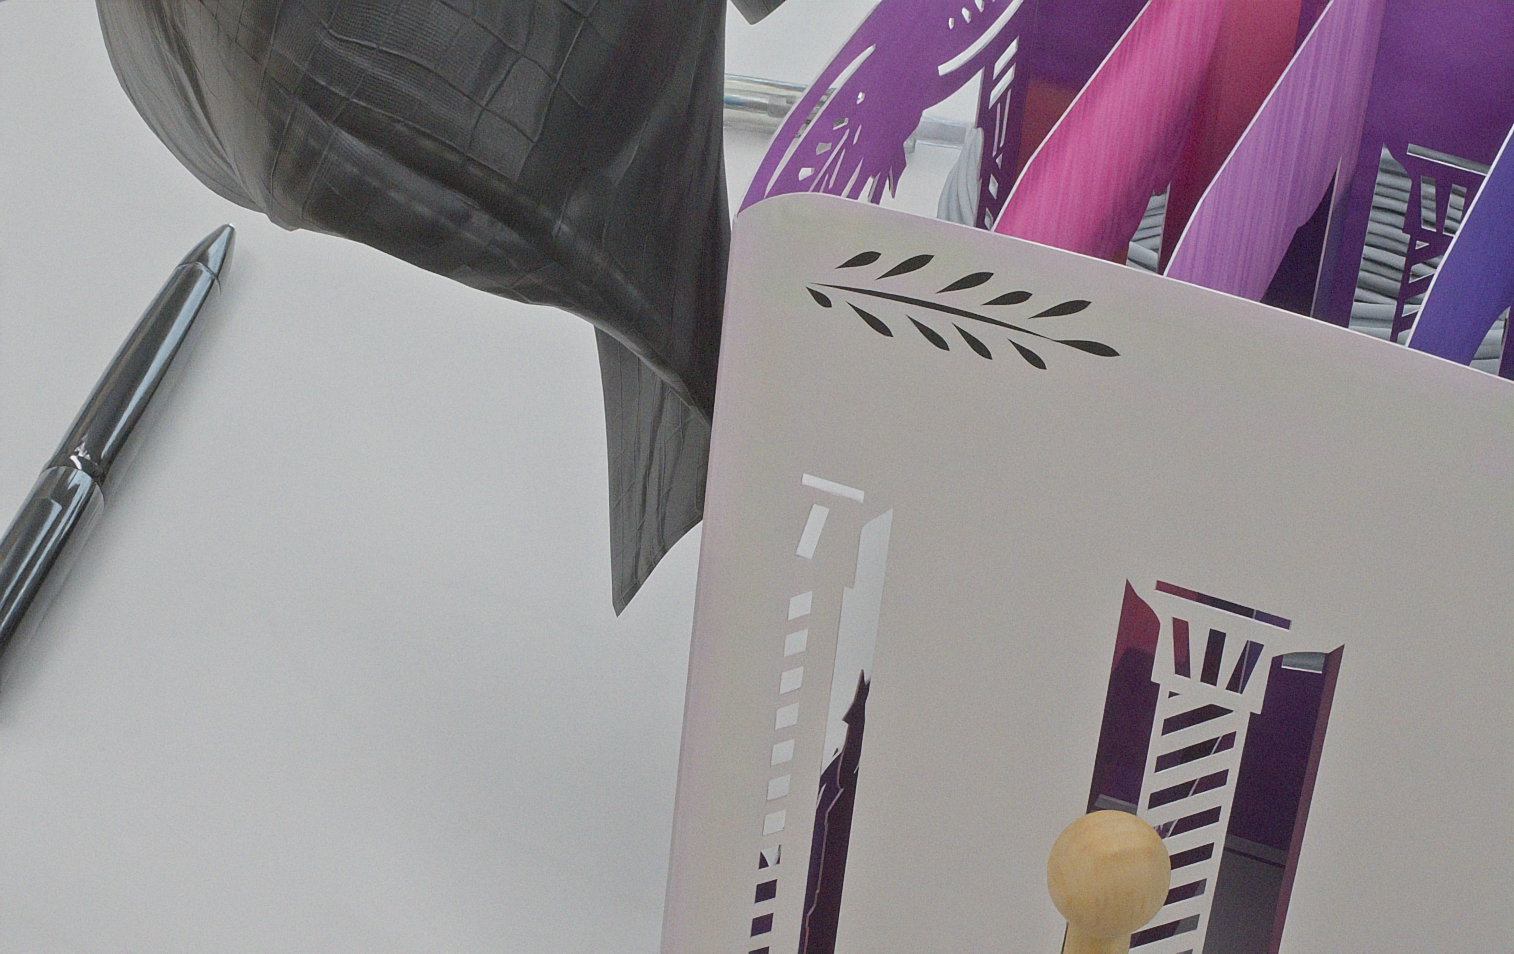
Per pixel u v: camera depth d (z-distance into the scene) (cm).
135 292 67.6
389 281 68.5
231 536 62.1
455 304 68.1
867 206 41.8
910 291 42.1
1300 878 43.8
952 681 44.3
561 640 60.6
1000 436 42.5
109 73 73.7
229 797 56.9
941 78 48.7
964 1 48.7
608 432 51.7
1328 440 41.0
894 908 46.2
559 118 41.8
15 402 64.6
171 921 54.6
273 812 56.7
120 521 62.2
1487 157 50.7
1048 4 52.1
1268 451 41.3
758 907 47.0
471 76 41.3
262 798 56.9
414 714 58.8
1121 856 39.7
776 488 44.0
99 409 62.7
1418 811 42.8
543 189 41.7
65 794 56.6
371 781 57.4
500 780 57.7
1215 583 42.4
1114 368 41.6
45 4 75.8
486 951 54.6
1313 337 40.5
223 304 67.5
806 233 42.2
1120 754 57.5
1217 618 42.6
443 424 65.1
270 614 60.5
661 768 58.2
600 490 63.9
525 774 57.8
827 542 44.1
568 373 66.6
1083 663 43.5
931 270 41.9
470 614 60.9
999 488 42.8
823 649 44.8
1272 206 46.5
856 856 46.1
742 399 43.6
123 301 67.4
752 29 77.1
